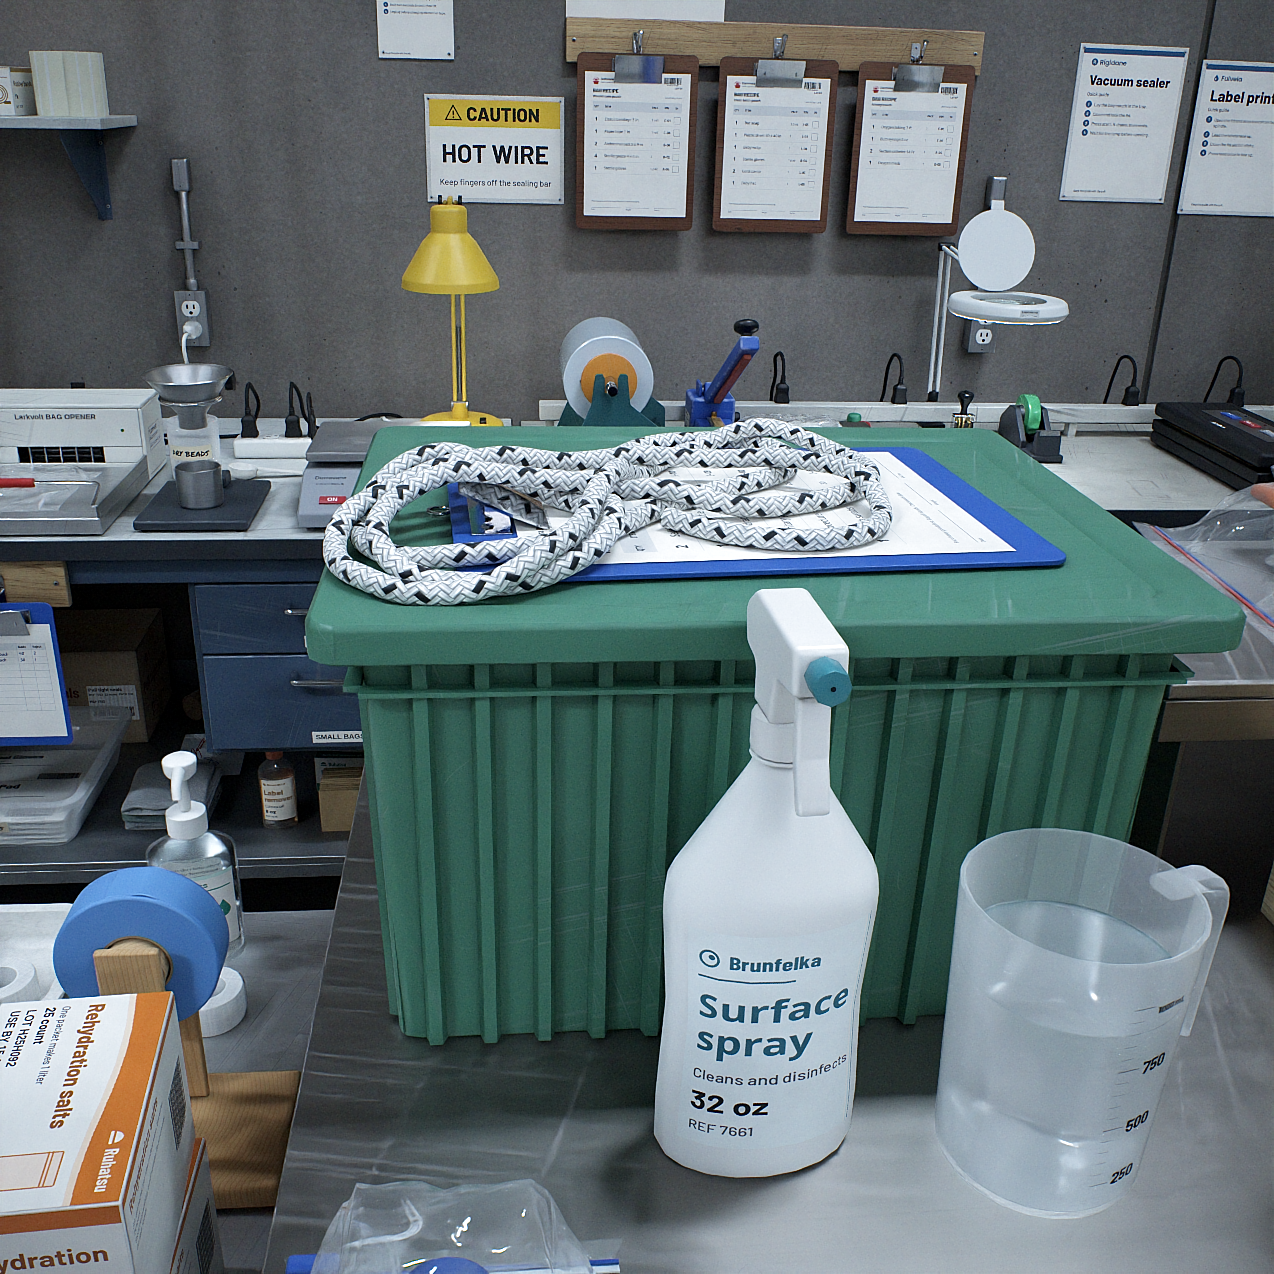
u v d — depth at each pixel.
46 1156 0.554
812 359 2.698
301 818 2.285
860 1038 0.706
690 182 2.493
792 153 2.489
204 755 2.487
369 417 2.570
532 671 0.606
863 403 2.575
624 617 0.585
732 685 0.613
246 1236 0.758
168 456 2.316
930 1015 0.725
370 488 0.671
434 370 2.631
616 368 2.164
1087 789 0.666
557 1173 0.612
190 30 2.343
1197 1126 0.650
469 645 0.574
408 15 2.366
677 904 0.563
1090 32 2.494
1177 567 0.669
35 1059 0.608
